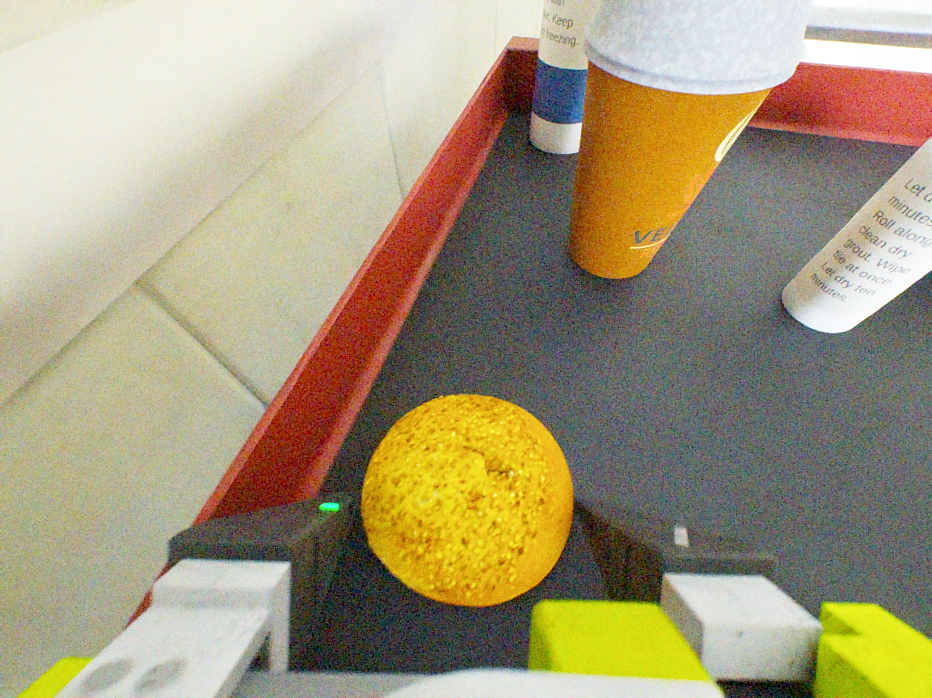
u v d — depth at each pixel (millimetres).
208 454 180
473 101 251
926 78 262
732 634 68
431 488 117
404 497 117
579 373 180
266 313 195
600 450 159
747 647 69
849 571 132
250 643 65
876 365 179
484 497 115
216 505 110
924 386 172
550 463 129
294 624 83
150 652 61
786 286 203
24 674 125
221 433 184
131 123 105
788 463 154
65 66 97
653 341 190
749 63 119
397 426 140
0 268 86
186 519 176
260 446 122
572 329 195
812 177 266
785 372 178
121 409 136
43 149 91
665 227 182
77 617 138
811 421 164
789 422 164
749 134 301
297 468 147
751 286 209
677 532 97
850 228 165
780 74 123
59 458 120
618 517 114
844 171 269
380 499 121
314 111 187
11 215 86
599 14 138
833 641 65
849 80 274
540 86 264
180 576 74
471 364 184
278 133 167
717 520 143
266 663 71
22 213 88
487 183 270
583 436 163
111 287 118
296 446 142
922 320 194
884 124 288
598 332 194
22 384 107
